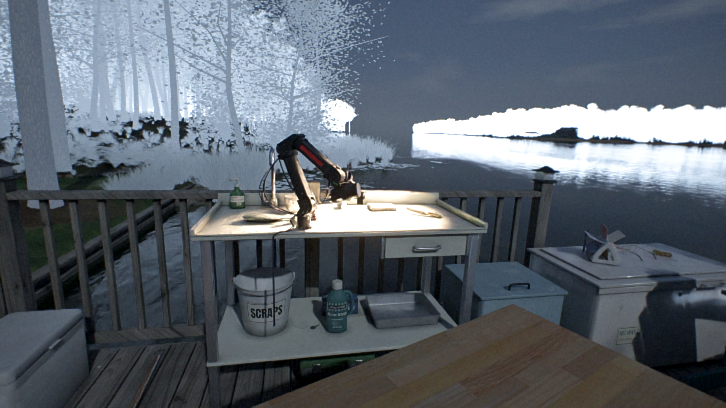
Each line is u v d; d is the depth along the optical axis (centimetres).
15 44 577.3
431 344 70.1
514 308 85.7
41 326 167.6
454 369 62.9
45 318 174.5
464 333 74.3
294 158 151.7
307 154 148.7
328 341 173.9
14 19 572.8
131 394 178.3
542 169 239.1
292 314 197.9
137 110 2516.8
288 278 191.0
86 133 2082.1
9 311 190.3
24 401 144.0
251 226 158.4
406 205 214.5
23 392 143.4
